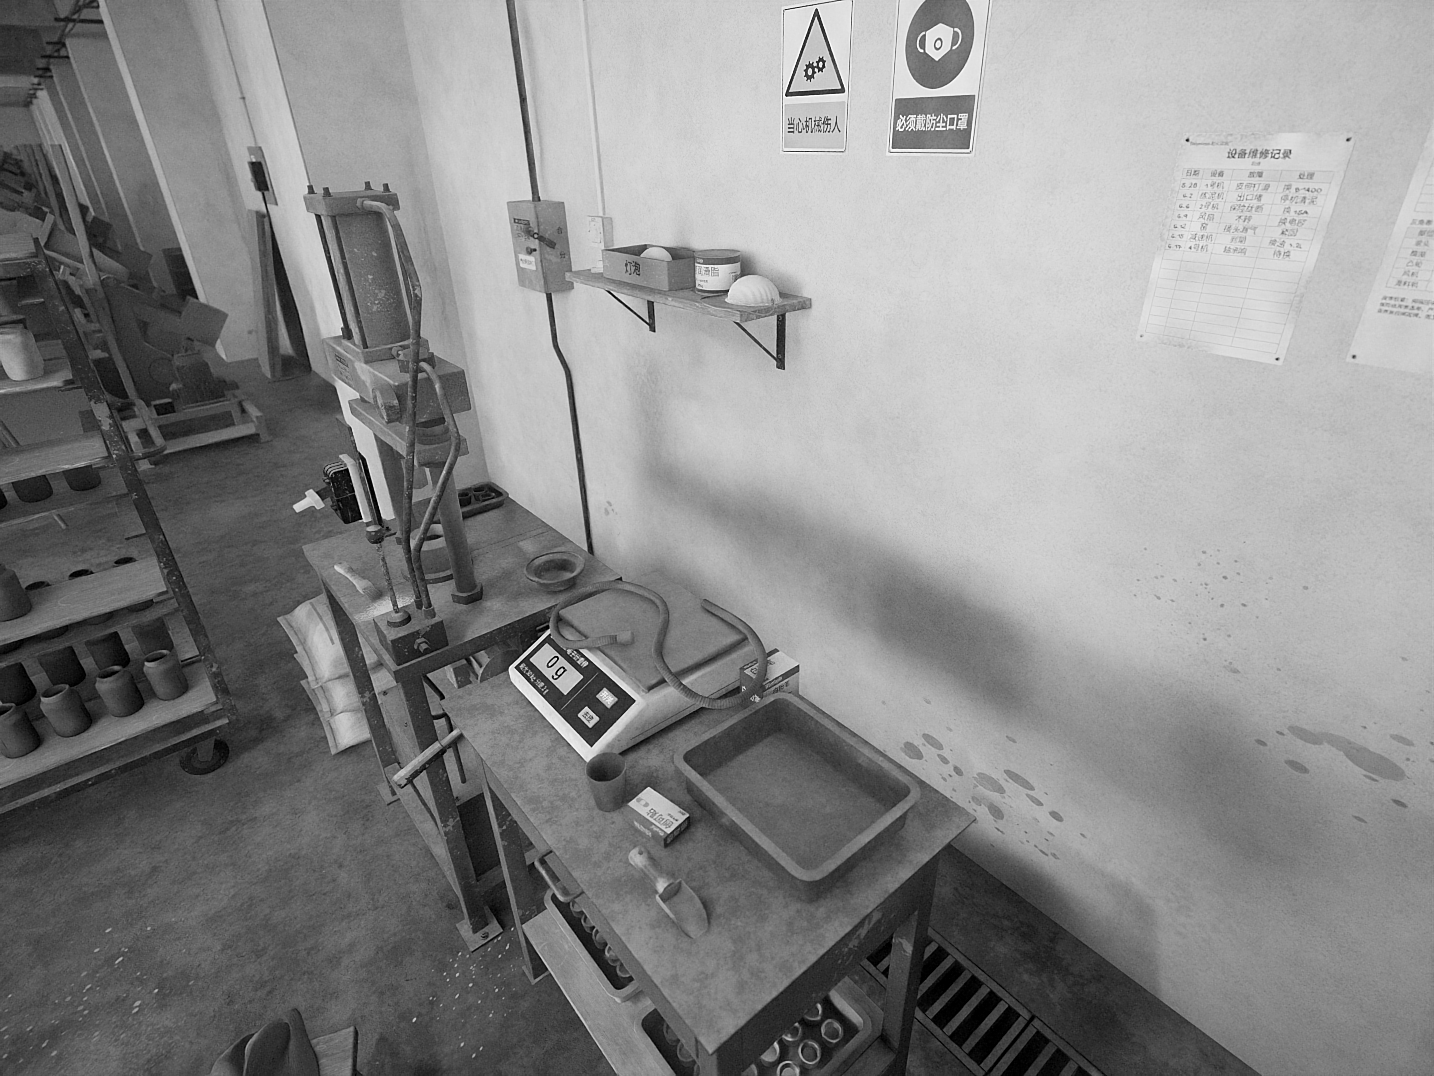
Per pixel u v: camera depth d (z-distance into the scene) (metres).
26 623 1.896
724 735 1.196
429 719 1.517
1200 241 1.132
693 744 1.164
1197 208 1.121
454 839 1.668
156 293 4.618
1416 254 0.957
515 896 1.580
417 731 1.509
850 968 1.091
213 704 2.207
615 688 1.264
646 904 1.005
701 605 1.406
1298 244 1.044
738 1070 0.973
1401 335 0.992
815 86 1.567
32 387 1.711
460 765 1.724
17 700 2.194
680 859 1.066
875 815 1.121
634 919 0.987
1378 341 1.012
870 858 1.059
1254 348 1.123
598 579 1.673
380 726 2.086
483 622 1.538
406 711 1.498
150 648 2.365
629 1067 1.369
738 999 0.893
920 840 1.084
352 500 1.799
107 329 4.332
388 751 2.130
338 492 1.773
